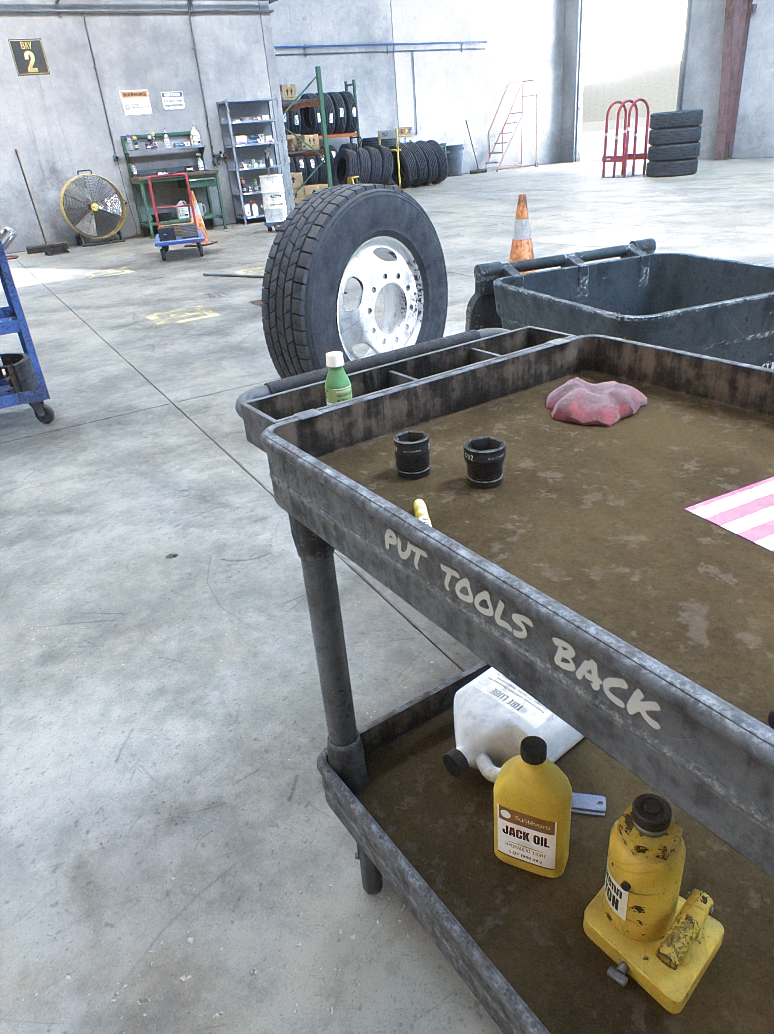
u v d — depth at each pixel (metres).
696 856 1.073
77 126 11.164
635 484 0.867
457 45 19.975
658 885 0.884
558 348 1.206
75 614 2.121
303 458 0.851
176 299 6.605
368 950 1.177
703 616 0.631
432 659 1.815
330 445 1.015
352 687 1.745
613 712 0.525
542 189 14.327
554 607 0.551
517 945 0.977
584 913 0.980
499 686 1.264
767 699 0.538
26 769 1.590
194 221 9.889
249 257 8.760
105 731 1.677
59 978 1.176
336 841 1.365
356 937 1.198
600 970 0.940
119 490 2.892
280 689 1.759
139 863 1.356
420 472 0.924
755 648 0.589
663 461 0.918
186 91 11.735
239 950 1.194
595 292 1.784
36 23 10.450
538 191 13.981
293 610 2.053
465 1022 1.071
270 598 2.117
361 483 0.929
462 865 1.090
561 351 1.213
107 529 2.594
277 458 0.919
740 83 17.406
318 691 1.742
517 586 0.580
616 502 0.830
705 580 0.679
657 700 0.485
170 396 3.965
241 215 12.885
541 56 21.392
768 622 0.617
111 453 3.264
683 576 0.688
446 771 1.252
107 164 11.556
